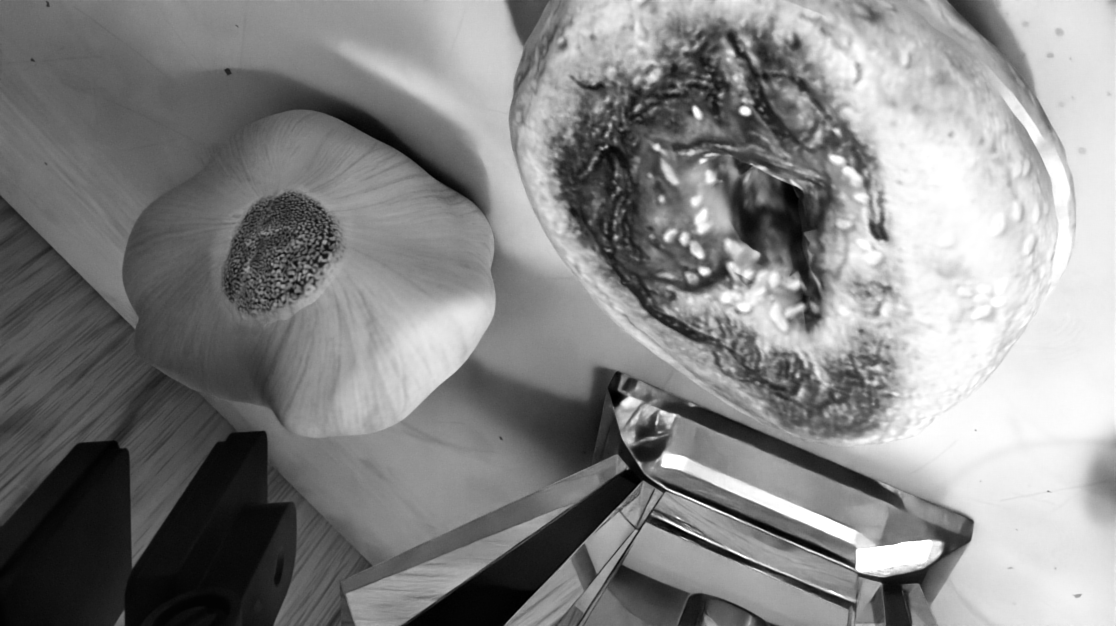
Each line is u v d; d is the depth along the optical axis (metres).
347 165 0.192
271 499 0.300
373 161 0.195
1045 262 0.146
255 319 0.176
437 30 0.195
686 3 0.136
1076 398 0.196
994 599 0.235
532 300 0.227
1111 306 0.182
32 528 0.146
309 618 0.297
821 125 0.137
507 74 0.195
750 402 0.171
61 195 0.259
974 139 0.135
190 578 0.143
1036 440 0.205
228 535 0.158
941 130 0.133
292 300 0.174
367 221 0.187
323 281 0.175
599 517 0.213
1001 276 0.142
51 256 0.275
